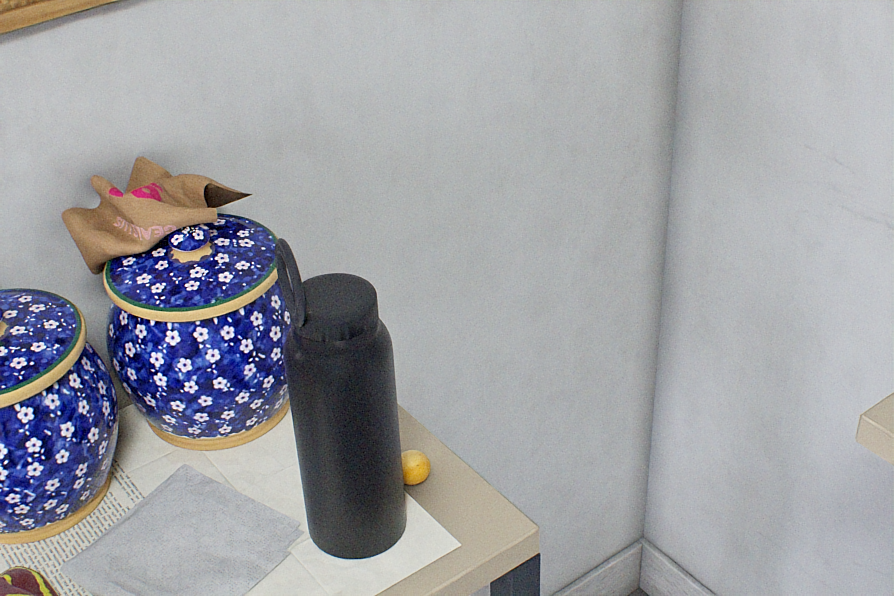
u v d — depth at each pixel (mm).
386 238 1266
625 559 1845
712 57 1387
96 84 989
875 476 1418
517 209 1371
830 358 1409
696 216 1509
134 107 1020
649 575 1877
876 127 1235
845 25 1219
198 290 946
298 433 866
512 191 1353
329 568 911
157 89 1026
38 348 886
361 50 1141
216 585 893
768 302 1460
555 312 1494
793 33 1278
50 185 1003
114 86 1000
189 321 944
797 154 1337
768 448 1558
